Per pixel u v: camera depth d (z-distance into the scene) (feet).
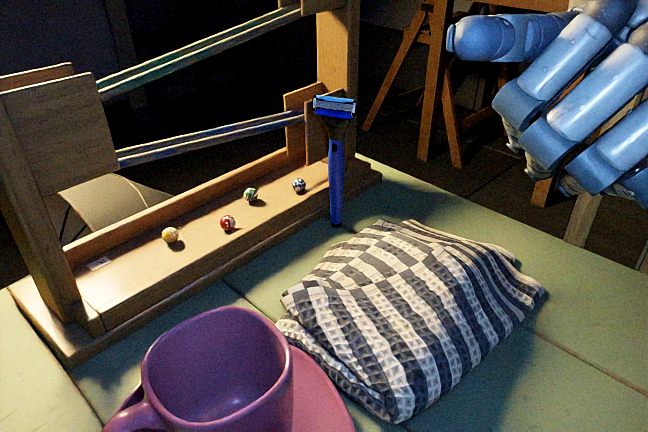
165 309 1.351
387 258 1.361
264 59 9.816
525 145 0.632
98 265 1.462
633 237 3.075
